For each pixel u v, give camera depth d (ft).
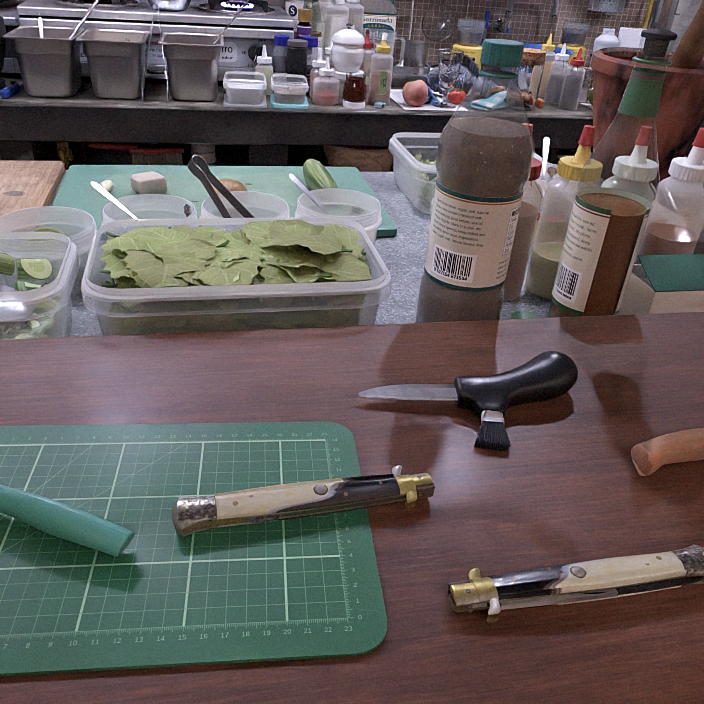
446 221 2.026
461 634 1.132
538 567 1.264
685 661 1.117
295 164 9.360
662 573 1.214
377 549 1.275
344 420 1.600
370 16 8.559
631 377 1.846
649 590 1.202
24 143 6.411
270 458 1.457
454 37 9.395
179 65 6.465
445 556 1.272
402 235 3.074
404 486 1.357
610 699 1.052
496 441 1.537
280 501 1.290
